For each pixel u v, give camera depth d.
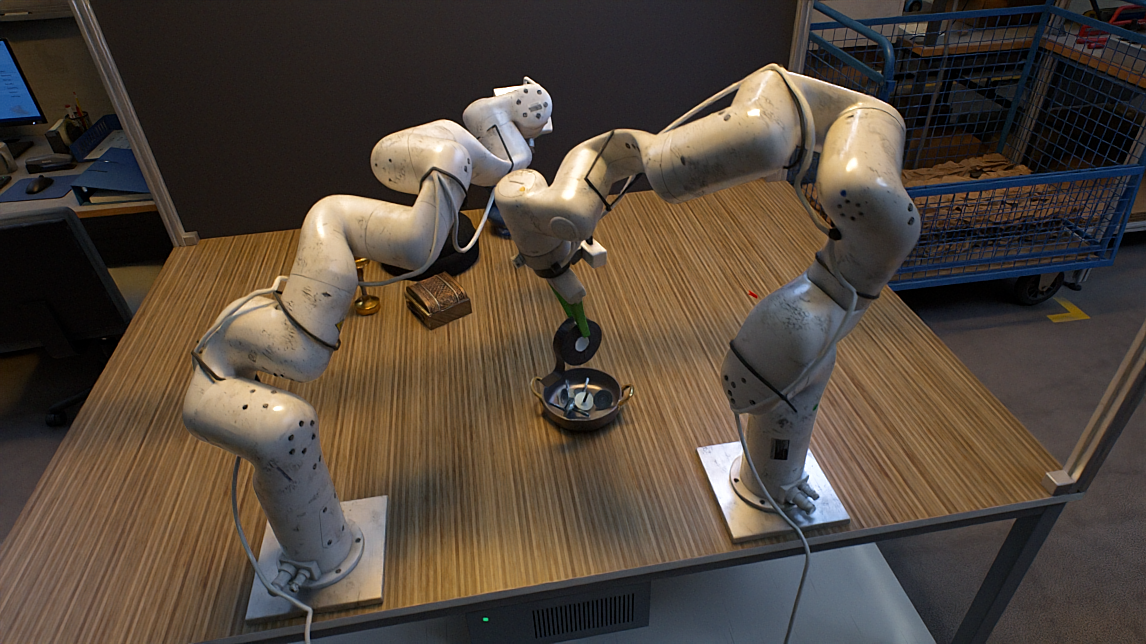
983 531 2.075
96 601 1.025
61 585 1.049
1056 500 1.120
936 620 1.859
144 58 1.618
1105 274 3.124
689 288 1.621
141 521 1.139
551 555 1.059
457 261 1.679
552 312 1.564
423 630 1.641
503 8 1.682
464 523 1.112
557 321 1.537
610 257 1.744
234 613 1.002
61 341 2.203
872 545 1.782
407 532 1.103
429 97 1.775
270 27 1.624
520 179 0.944
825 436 1.234
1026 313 2.916
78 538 1.117
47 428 2.574
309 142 1.791
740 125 0.747
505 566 1.047
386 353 1.468
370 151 1.830
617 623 1.599
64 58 2.778
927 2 3.540
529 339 1.488
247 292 1.675
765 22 1.805
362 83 1.729
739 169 0.766
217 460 1.241
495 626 1.525
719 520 1.099
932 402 1.293
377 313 1.586
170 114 1.697
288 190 1.855
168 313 1.616
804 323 0.812
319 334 0.893
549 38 1.740
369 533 1.086
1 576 1.066
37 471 2.405
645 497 1.141
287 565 1.000
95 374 2.816
